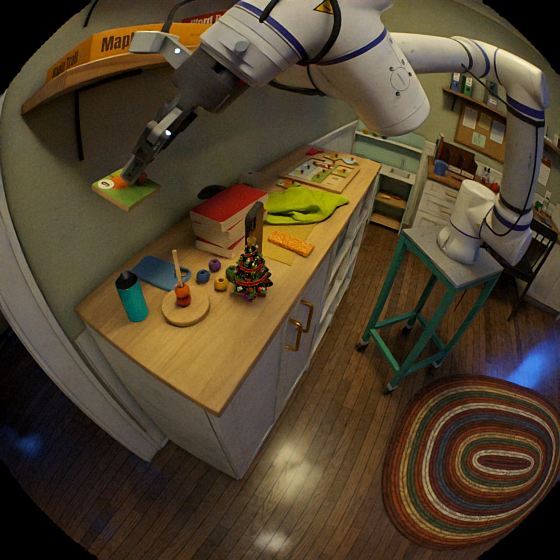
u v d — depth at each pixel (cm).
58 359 51.8
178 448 112.3
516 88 38.7
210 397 46.0
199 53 20.4
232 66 20.9
